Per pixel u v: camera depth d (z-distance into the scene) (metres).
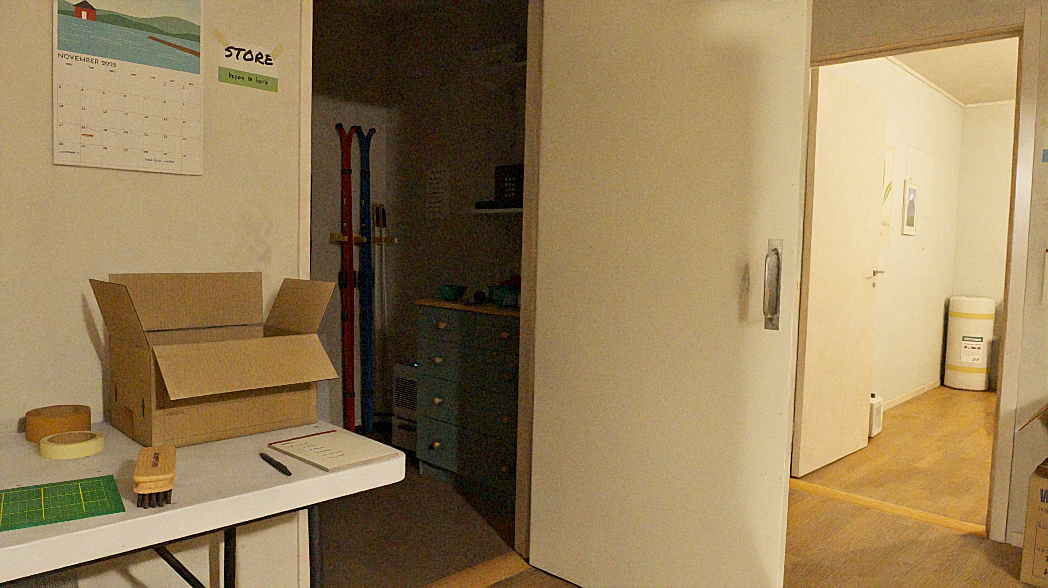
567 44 2.297
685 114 2.013
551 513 2.408
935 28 2.883
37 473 1.143
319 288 1.575
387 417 4.377
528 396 2.507
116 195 1.490
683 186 2.025
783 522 1.866
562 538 2.377
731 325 1.937
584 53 2.251
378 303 4.366
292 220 1.781
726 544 1.966
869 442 4.237
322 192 4.047
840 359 3.772
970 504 3.194
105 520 0.964
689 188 2.012
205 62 1.603
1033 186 2.671
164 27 1.527
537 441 2.442
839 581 2.420
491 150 3.440
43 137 1.388
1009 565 2.557
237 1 1.644
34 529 0.924
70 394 1.452
